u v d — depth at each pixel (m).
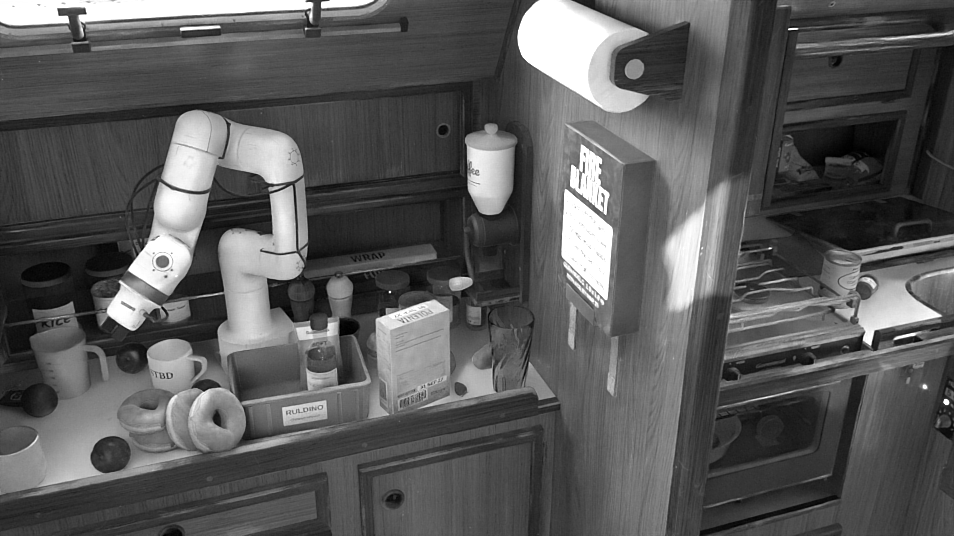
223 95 1.602
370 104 1.823
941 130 2.466
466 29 1.640
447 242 2.259
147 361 1.771
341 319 1.845
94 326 1.912
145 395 1.583
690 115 1.147
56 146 1.646
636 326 1.354
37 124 1.592
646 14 1.212
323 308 1.934
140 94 1.546
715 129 1.083
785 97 1.245
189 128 1.509
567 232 1.432
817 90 2.360
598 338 1.501
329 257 2.093
